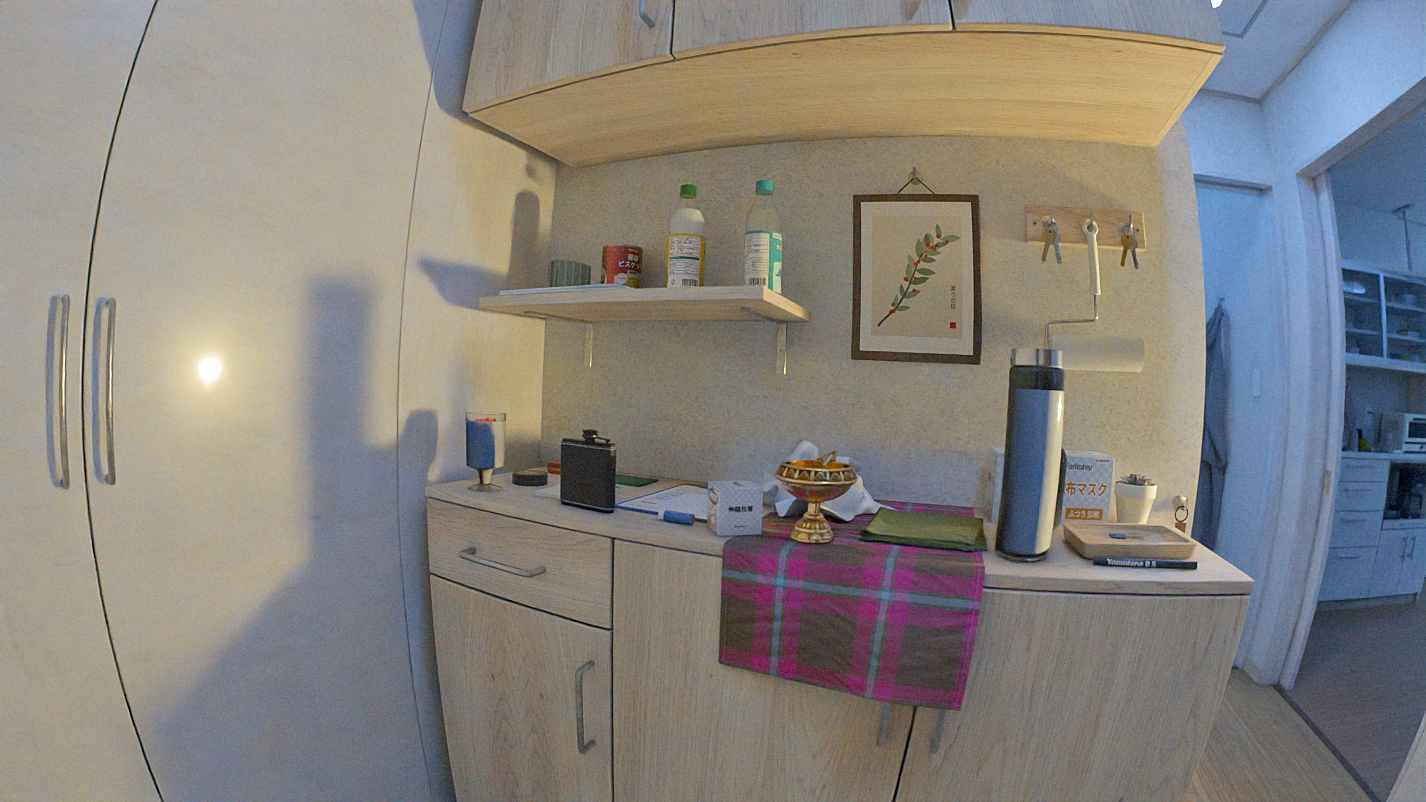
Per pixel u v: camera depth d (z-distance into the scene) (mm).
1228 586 434
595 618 760
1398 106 629
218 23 502
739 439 1073
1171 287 748
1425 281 1416
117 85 397
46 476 372
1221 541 2013
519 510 809
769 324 1048
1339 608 1697
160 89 455
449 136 943
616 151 1113
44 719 311
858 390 984
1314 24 882
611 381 1182
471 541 851
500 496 870
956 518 775
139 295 484
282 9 587
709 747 692
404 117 843
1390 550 1501
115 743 397
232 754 562
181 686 512
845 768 618
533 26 832
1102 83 610
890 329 943
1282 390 1528
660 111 921
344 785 738
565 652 782
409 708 896
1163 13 454
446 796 954
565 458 840
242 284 623
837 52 688
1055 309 841
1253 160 1521
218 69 524
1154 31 464
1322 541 1248
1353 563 1647
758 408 1058
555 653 790
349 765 755
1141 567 524
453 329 1006
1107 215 781
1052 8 519
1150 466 770
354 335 809
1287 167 1366
